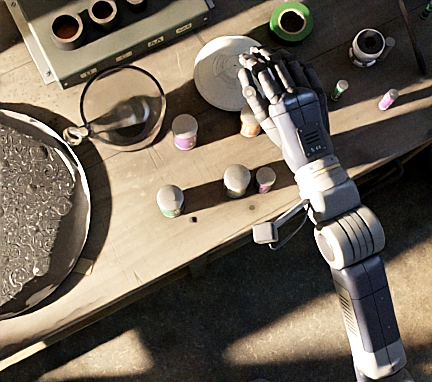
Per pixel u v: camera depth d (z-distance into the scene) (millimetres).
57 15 828
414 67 890
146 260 826
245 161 857
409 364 1676
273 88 746
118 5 859
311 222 1753
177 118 805
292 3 887
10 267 819
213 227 837
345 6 908
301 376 1665
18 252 823
